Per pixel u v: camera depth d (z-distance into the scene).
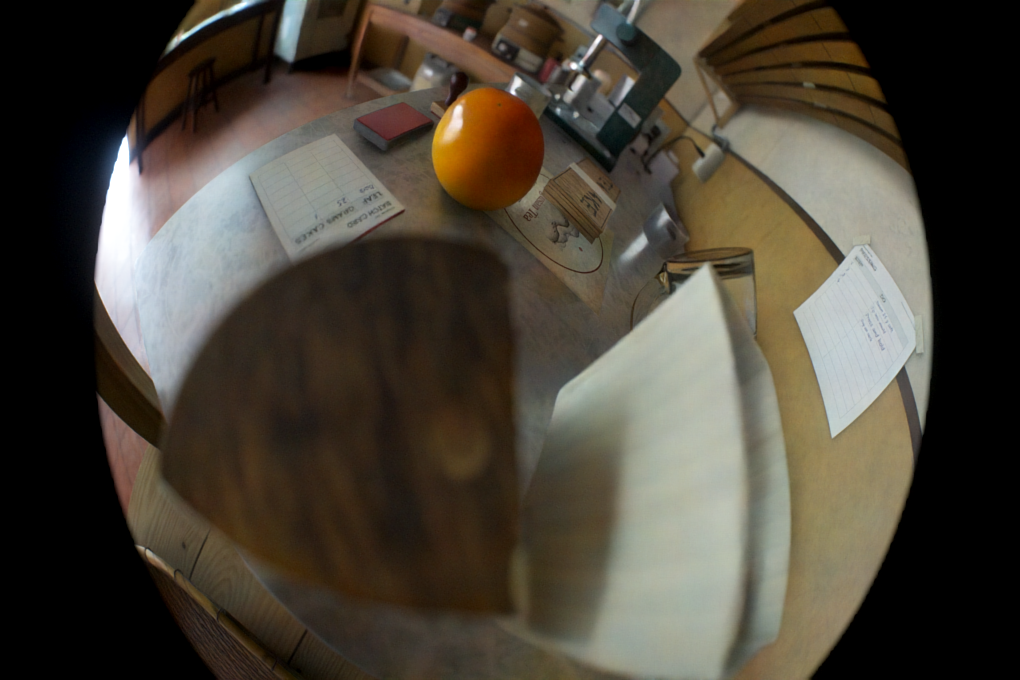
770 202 0.359
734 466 0.060
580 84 0.734
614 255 0.384
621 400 0.140
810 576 0.064
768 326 0.276
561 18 1.241
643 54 0.430
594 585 0.081
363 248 0.077
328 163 0.204
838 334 0.144
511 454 0.072
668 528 0.072
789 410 0.189
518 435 0.076
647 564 0.070
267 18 0.859
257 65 1.186
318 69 1.603
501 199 0.233
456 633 0.108
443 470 0.062
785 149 0.338
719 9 0.711
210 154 0.758
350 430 0.055
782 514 0.079
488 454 0.069
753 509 0.101
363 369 0.063
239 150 0.908
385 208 0.215
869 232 0.100
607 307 0.314
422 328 0.076
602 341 0.282
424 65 1.428
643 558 0.073
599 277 0.333
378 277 0.075
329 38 1.440
